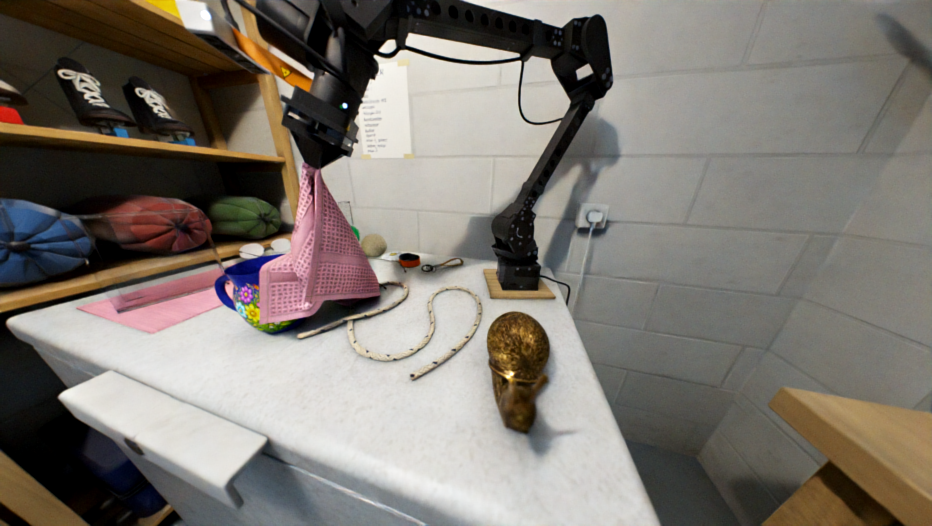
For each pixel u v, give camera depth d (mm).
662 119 533
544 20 531
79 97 494
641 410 820
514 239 427
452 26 290
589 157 600
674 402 773
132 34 582
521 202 445
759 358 652
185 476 191
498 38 324
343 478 186
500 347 242
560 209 663
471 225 756
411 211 799
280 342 315
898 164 444
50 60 574
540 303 439
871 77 427
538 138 617
